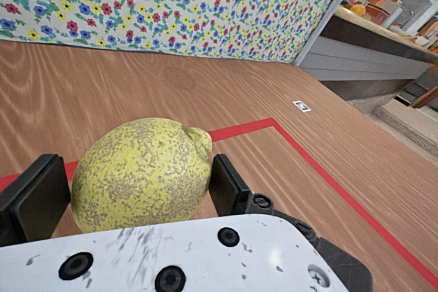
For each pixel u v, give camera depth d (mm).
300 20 702
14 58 310
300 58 839
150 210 91
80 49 387
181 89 414
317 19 750
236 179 99
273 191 306
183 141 102
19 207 66
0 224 64
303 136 457
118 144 95
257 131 405
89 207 91
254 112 454
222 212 109
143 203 90
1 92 261
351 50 1287
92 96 311
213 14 492
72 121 267
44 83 296
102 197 89
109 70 373
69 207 197
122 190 88
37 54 334
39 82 294
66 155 232
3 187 190
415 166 558
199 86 449
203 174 108
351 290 67
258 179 313
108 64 385
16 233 68
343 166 428
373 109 3569
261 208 86
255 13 568
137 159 90
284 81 671
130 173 88
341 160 443
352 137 550
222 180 110
